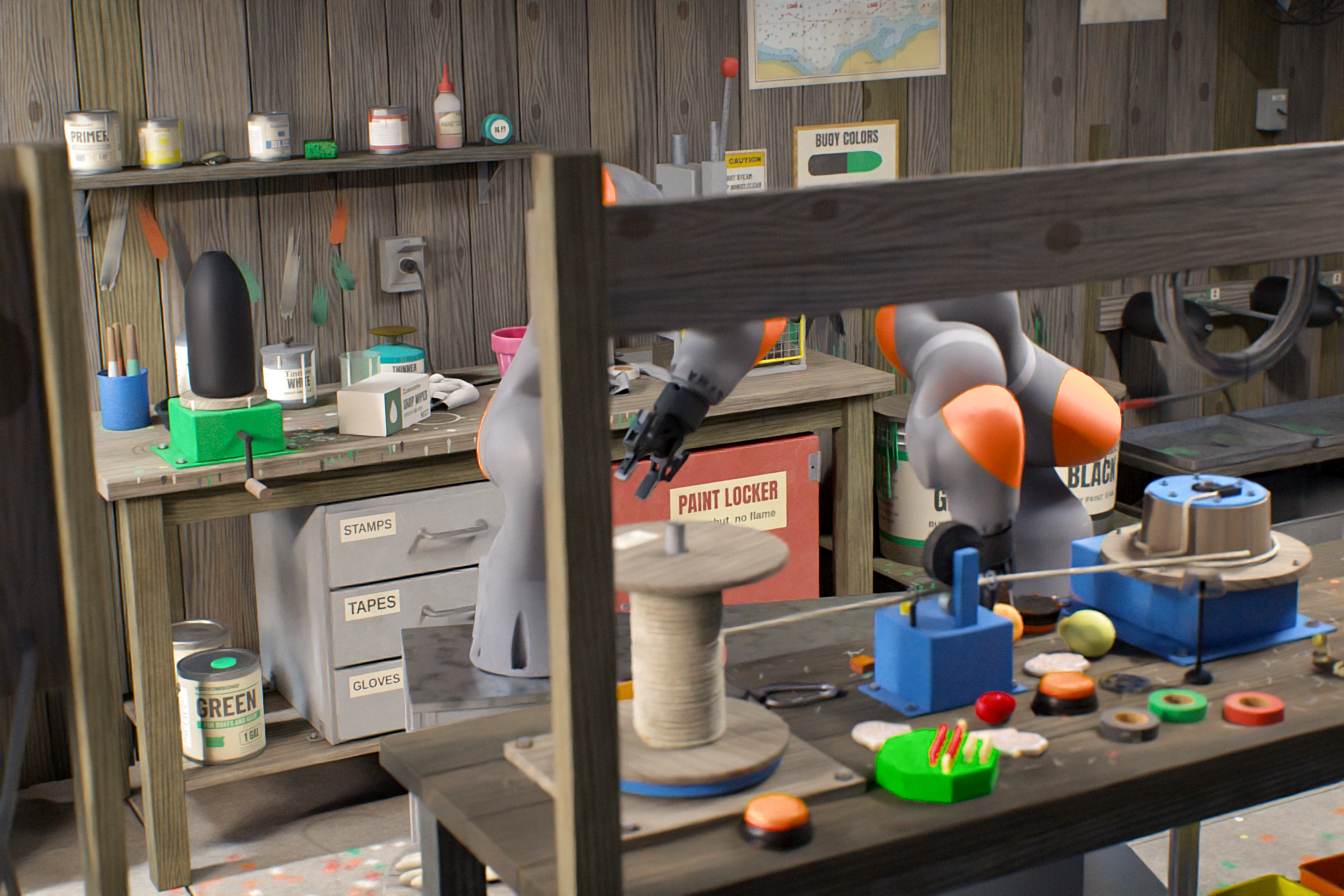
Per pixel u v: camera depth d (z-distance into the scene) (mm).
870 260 2266
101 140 4222
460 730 2746
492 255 4856
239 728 4154
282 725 4363
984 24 5396
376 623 4213
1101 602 3155
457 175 4774
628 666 3412
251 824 4402
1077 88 5582
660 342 4760
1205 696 2812
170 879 4096
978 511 2882
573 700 2143
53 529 2352
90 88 4343
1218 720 2725
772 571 2444
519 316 4919
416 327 4798
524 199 4867
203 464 3953
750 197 2178
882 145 5305
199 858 4241
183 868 4104
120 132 4390
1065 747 2645
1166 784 2576
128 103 4386
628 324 2137
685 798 2467
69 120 4217
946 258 2314
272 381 4418
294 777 4649
